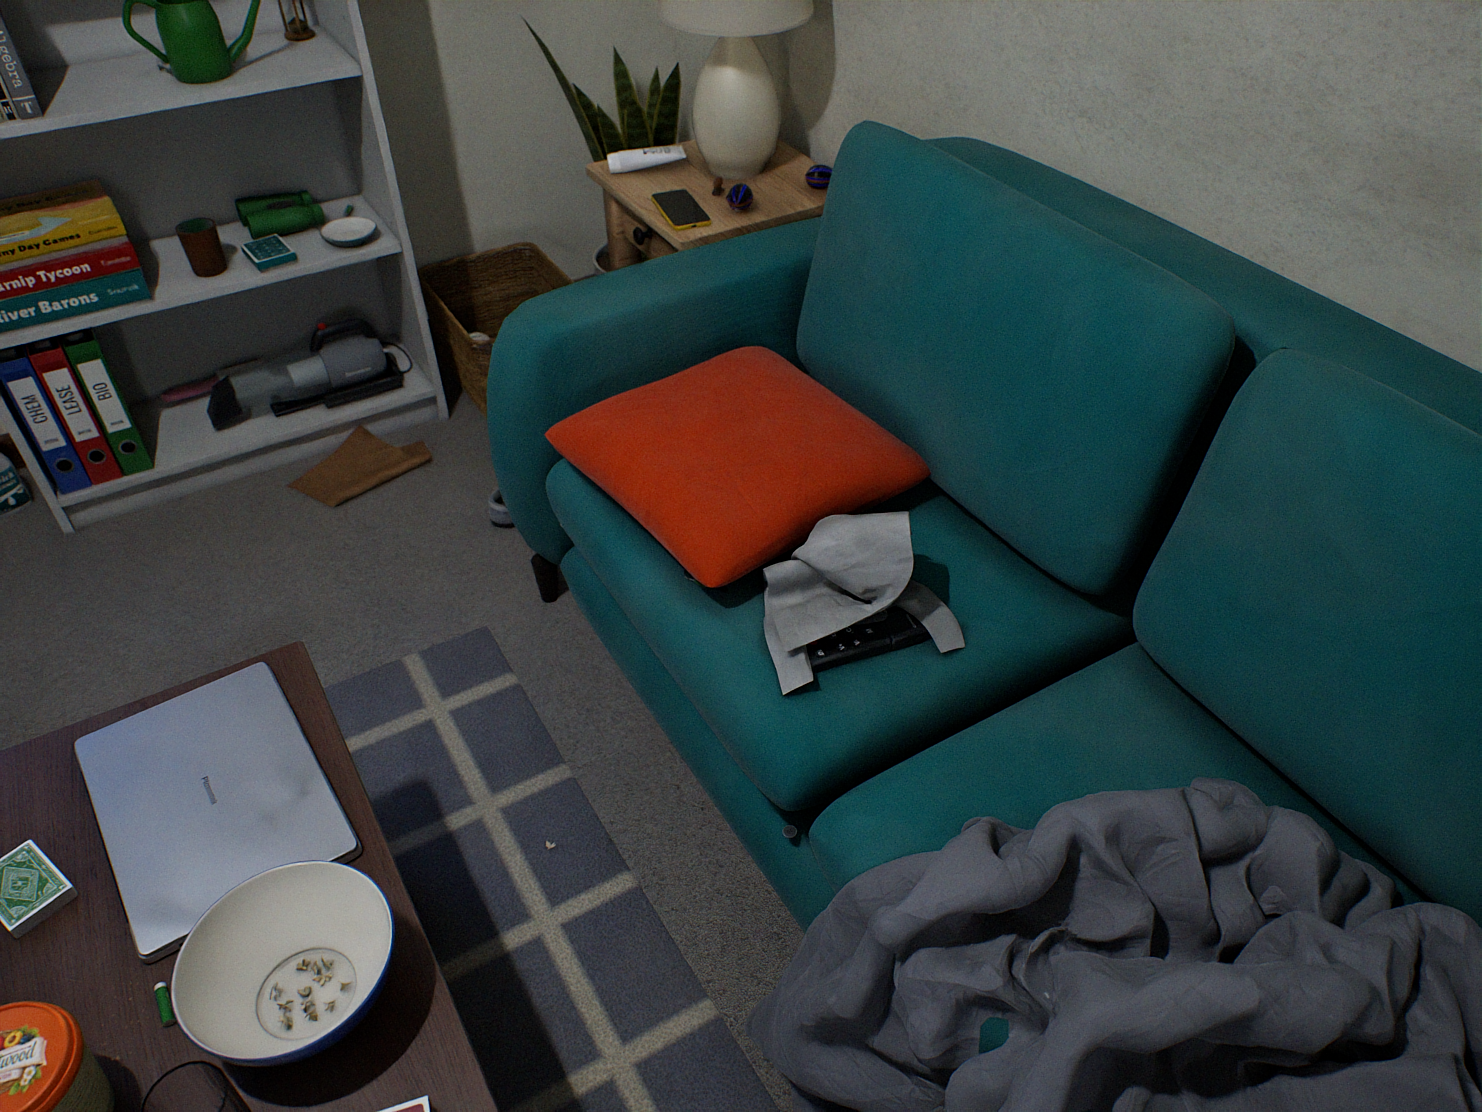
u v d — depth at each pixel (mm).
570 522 1641
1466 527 974
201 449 2264
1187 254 1400
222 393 2261
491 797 1717
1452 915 951
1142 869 1067
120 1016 1016
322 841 1135
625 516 1569
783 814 1398
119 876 1105
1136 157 1554
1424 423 1029
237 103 2155
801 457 1488
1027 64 1668
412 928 1081
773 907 1580
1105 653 1477
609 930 1548
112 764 1209
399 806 1705
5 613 2033
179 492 2282
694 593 1453
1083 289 1281
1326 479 1071
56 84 1901
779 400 1582
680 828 1680
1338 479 1061
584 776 1753
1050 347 1324
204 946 999
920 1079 1141
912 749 1346
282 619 2019
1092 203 1518
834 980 1156
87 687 1897
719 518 1411
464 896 1588
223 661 1941
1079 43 1570
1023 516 1426
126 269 1985
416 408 2458
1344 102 1273
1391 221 1274
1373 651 1056
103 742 1232
